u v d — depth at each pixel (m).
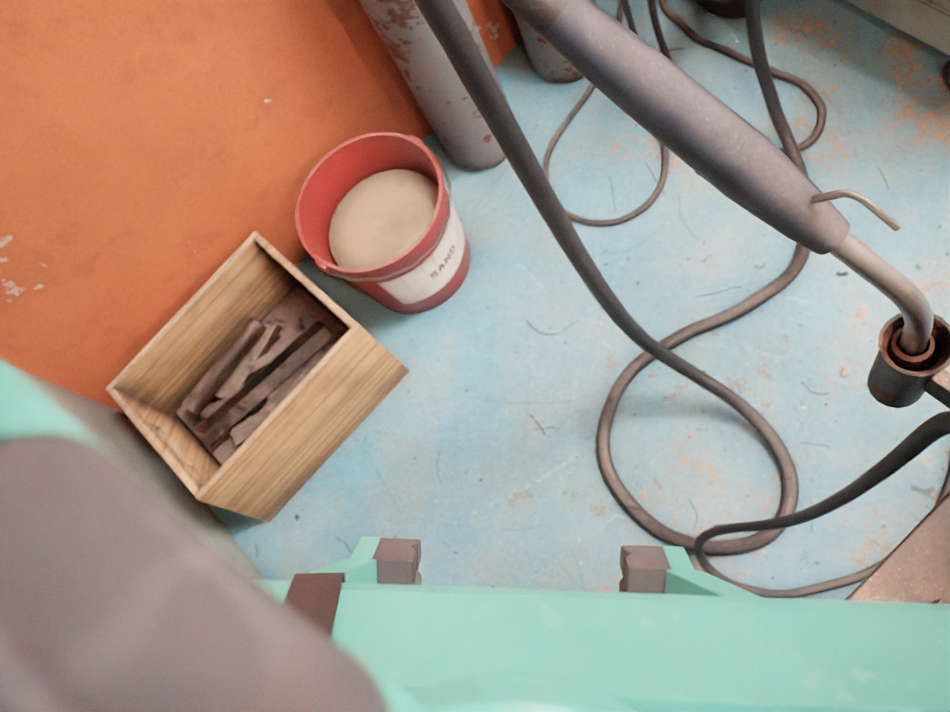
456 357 1.510
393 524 1.444
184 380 1.547
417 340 1.543
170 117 1.265
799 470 1.283
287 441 1.389
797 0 1.537
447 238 1.405
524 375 1.461
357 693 0.054
